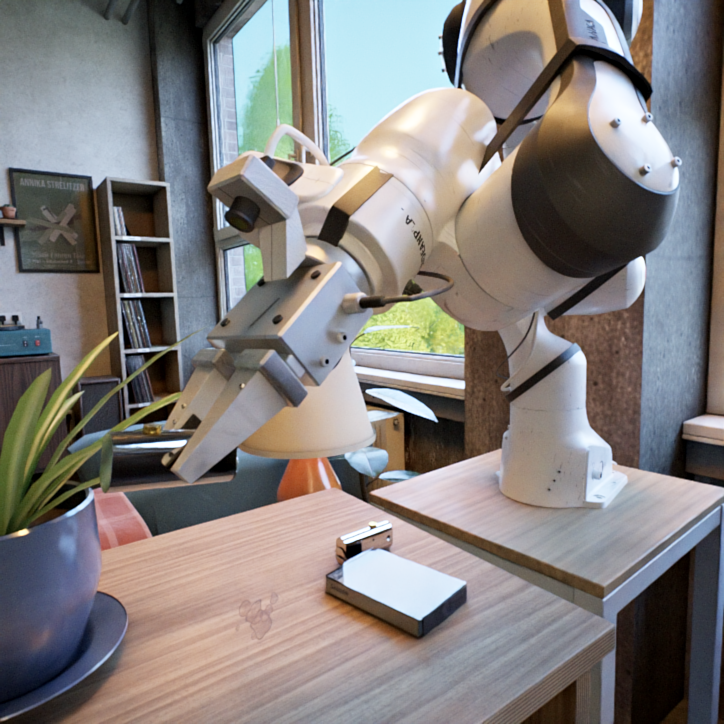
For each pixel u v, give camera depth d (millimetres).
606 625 416
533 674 364
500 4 430
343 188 307
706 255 1238
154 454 244
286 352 264
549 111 291
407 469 2185
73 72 3355
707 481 1264
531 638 402
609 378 1154
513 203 302
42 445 434
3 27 3127
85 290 3489
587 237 279
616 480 839
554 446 762
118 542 957
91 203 3454
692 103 1138
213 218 3811
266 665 381
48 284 3361
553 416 759
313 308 271
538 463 770
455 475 912
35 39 3224
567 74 318
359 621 430
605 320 1149
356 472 1940
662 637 1252
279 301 287
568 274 312
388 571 479
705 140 1189
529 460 778
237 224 282
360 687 356
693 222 1184
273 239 296
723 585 825
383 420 2074
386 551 550
